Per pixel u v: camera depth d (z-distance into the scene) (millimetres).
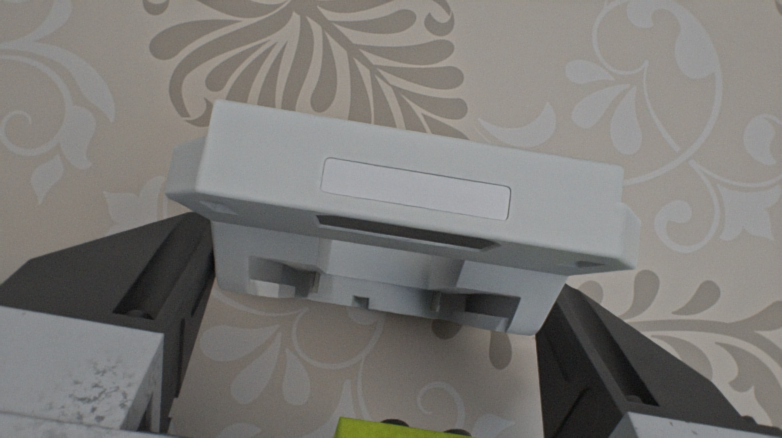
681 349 215
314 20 222
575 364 136
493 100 223
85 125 211
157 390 103
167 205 209
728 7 235
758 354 216
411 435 80
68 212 206
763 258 222
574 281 215
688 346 215
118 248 122
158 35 217
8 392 83
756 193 225
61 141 210
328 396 204
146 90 214
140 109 213
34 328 93
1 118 209
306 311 207
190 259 125
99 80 213
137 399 89
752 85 231
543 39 227
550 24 228
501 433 206
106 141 211
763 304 219
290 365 205
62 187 207
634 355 135
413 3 226
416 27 224
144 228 133
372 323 208
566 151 222
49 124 210
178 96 215
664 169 224
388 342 208
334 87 219
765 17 235
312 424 202
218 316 205
